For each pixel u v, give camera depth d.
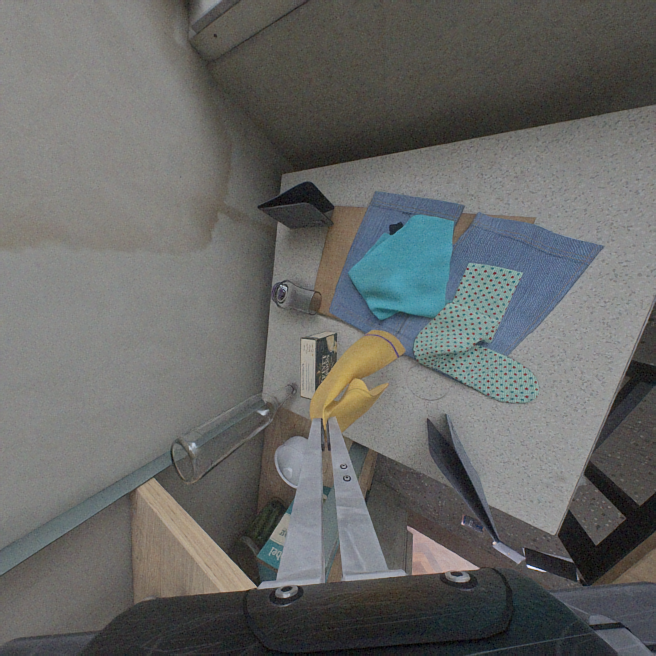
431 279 0.294
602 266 0.231
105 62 0.209
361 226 0.348
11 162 0.174
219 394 0.427
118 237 0.243
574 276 0.240
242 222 0.395
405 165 0.315
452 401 0.314
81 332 0.231
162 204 0.275
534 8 0.193
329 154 0.434
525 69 0.241
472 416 0.304
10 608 0.223
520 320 0.266
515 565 0.980
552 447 0.265
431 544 1.157
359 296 0.361
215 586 0.206
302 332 0.435
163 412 0.330
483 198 0.275
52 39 0.180
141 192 0.254
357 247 0.354
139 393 0.294
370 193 0.343
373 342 0.269
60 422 0.230
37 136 0.183
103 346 0.250
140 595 0.317
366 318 0.359
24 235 0.187
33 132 0.181
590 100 0.265
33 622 0.241
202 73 0.288
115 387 0.268
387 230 0.329
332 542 0.249
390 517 1.077
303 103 0.323
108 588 0.307
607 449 0.804
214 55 0.278
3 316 0.185
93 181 0.217
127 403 0.283
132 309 0.268
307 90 0.302
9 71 0.166
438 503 1.119
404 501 1.208
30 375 0.205
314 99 0.314
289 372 0.462
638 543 0.322
